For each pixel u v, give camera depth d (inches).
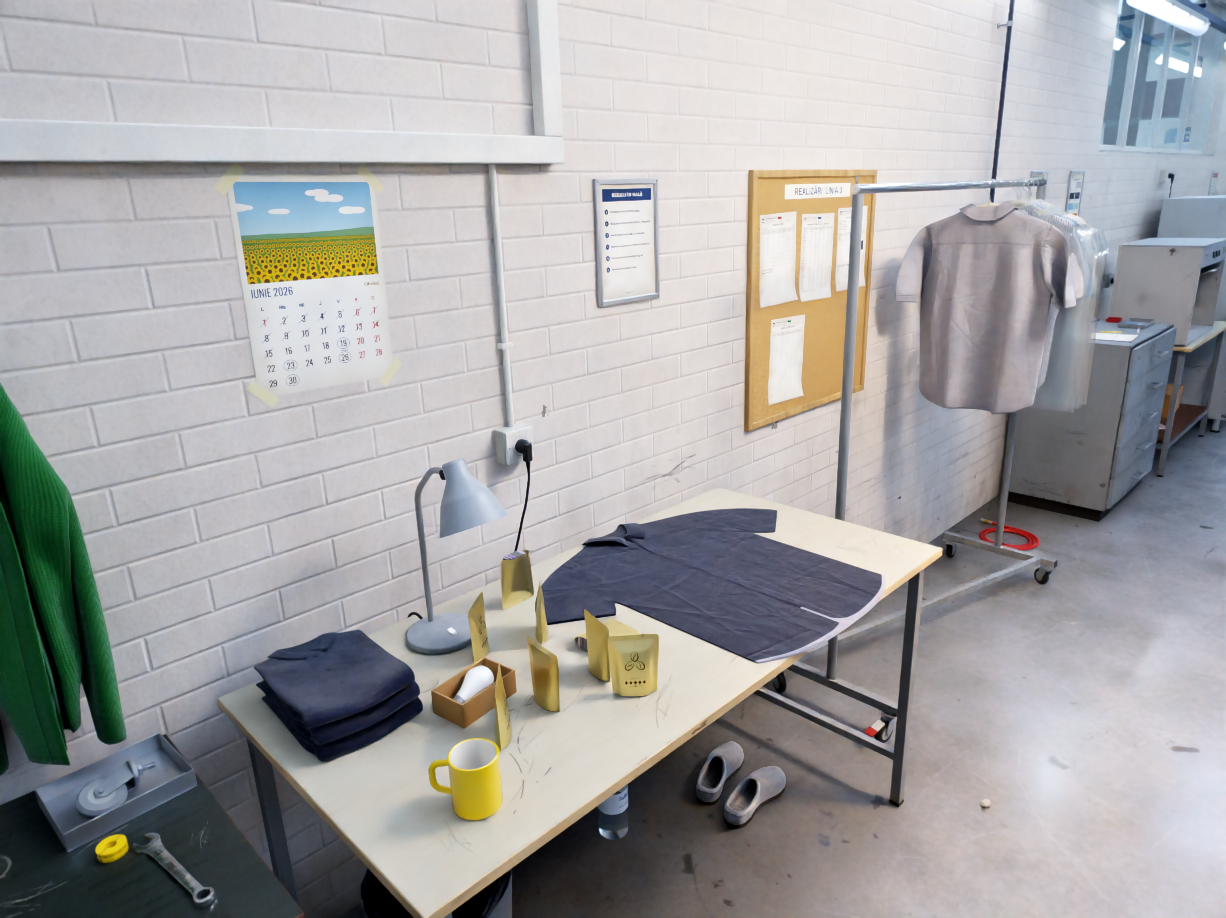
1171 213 221.61
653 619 72.57
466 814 49.46
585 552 86.53
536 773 53.60
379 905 68.85
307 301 64.13
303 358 64.79
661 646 68.18
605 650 62.57
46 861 49.80
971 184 110.06
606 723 58.44
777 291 108.35
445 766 54.57
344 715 55.14
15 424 48.12
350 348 67.46
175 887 47.54
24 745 51.71
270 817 65.85
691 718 58.67
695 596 76.12
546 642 69.42
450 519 60.89
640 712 59.55
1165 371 180.06
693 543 87.69
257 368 62.38
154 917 45.56
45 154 49.40
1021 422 175.97
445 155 68.52
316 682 59.17
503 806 50.78
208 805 54.01
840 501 101.71
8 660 49.78
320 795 52.29
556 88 75.26
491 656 67.58
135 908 46.20
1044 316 115.05
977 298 121.01
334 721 56.12
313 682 59.19
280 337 63.17
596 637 63.05
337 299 65.84
